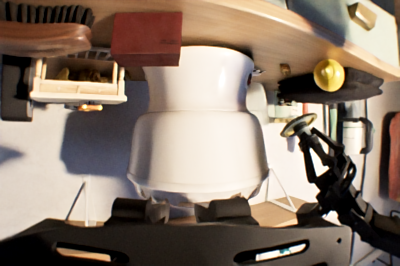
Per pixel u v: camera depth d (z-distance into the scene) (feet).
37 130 1.490
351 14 1.026
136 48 0.658
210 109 0.989
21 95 0.838
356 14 0.995
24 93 0.849
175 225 0.208
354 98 1.384
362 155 3.432
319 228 0.223
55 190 1.535
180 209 2.012
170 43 0.678
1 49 0.518
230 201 0.359
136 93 1.880
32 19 0.502
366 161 3.324
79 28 0.555
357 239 3.336
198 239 0.207
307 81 1.529
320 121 2.830
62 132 1.598
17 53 0.554
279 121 2.183
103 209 1.717
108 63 1.251
